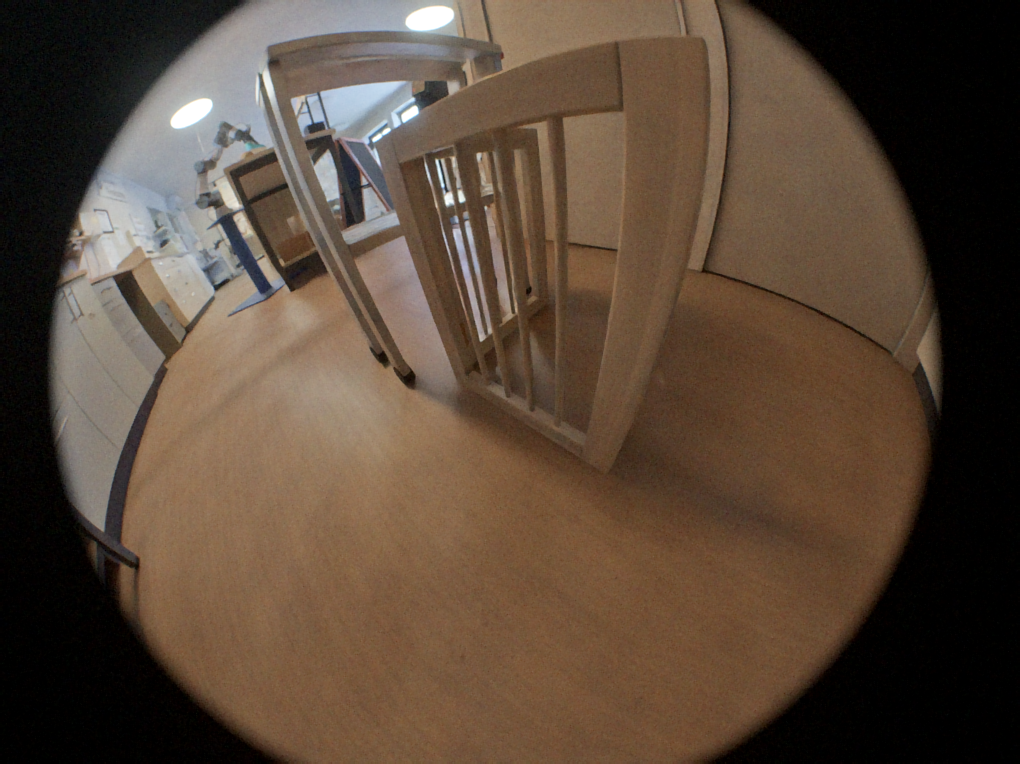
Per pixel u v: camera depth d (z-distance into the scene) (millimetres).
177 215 2794
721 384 350
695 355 406
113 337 481
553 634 182
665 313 134
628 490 274
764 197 391
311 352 656
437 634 193
